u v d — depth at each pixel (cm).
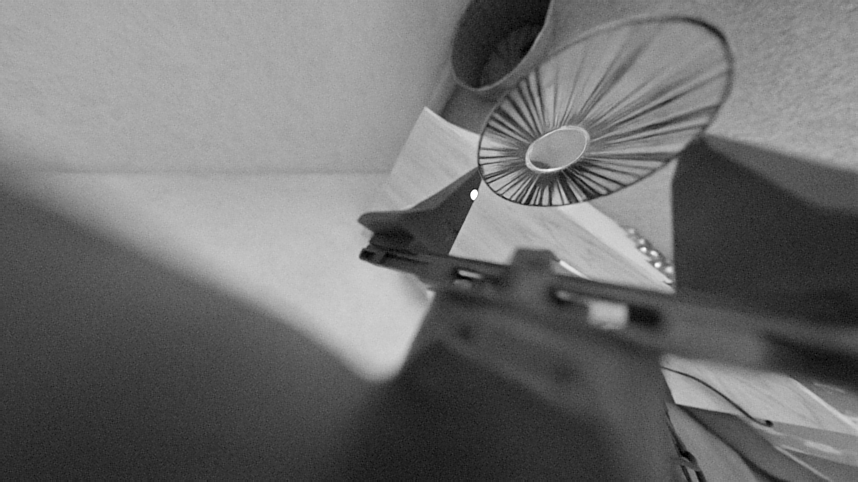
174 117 50.7
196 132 56.0
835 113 47.8
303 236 68.7
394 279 74.7
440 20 65.3
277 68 53.3
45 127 41.2
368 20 54.9
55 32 33.3
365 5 51.8
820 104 48.3
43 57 34.6
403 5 56.3
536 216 34.1
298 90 60.7
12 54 33.0
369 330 57.7
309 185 88.0
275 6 43.7
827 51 45.0
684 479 16.0
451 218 9.9
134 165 55.0
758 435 60.4
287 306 52.0
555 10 65.3
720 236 5.0
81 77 38.4
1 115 37.3
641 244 58.7
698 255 5.6
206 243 53.0
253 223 63.3
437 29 67.4
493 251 43.7
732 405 30.8
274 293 52.6
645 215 77.6
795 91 49.2
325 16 49.5
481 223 41.8
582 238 31.5
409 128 104.9
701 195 5.6
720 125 57.8
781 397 26.7
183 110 50.5
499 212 38.0
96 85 40.1
